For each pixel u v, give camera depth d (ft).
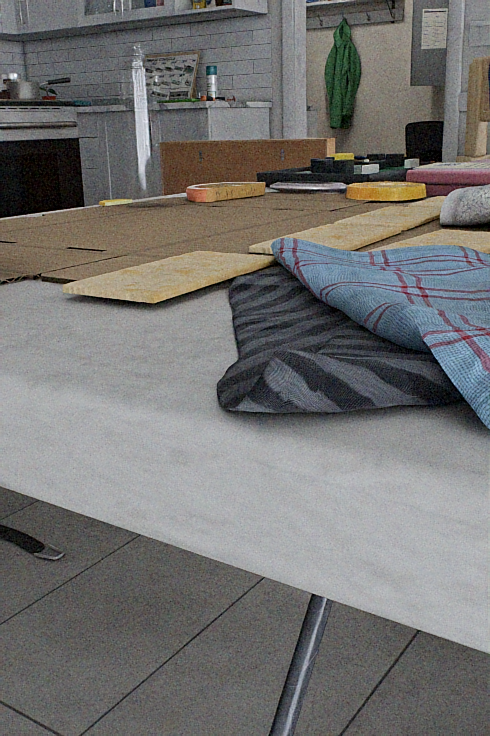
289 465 0.597
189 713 3.746
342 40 23.124
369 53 23.160
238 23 15.305
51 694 3.895
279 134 15.440
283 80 15.034
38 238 1.657
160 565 5.008
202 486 0.650
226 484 0.634
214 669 4.043
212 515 0.652
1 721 3.726
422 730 3.605
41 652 4.209
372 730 3.613
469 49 13.058
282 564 0.623
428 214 1.787
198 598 4.650
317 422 0.635
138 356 0.829
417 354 0.746
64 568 5.004
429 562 0.547
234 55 15.535
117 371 0.781
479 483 0.528
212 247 1.476
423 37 21.391
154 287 1.060
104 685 3.948
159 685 3.938
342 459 0.579
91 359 0.823
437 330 0.675
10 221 1.972
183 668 4.056
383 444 0.589
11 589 4.791
